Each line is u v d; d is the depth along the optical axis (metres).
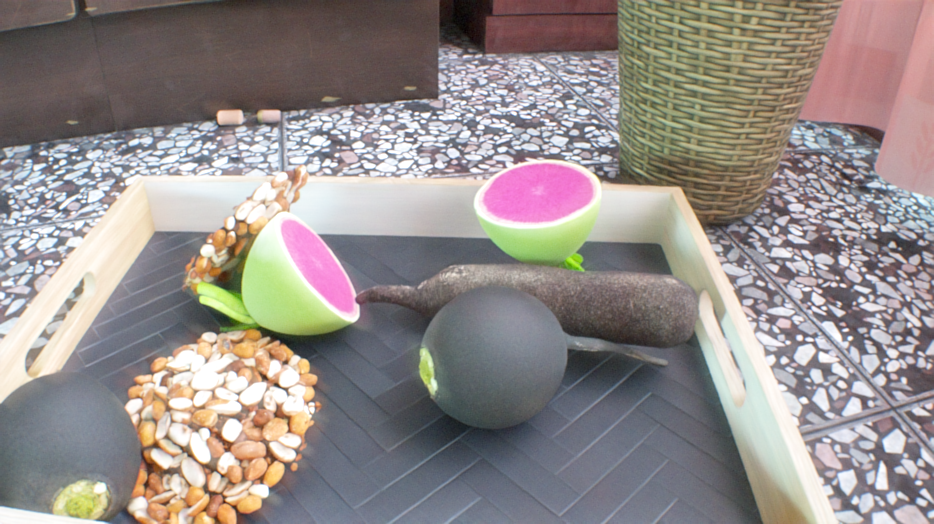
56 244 0.593
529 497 0.363
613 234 0.575
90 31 0.734
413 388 0.432
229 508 0.333
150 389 0.390
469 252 0.563
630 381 0.438
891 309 0.521
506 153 0.751
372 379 0.438
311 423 0.404
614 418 0.411
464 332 0.362
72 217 0.634
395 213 0.572
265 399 0.375
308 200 0.567
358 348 0.463
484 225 0.475
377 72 0.852
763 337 0.493
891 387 0.444
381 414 0.413
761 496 0.350
